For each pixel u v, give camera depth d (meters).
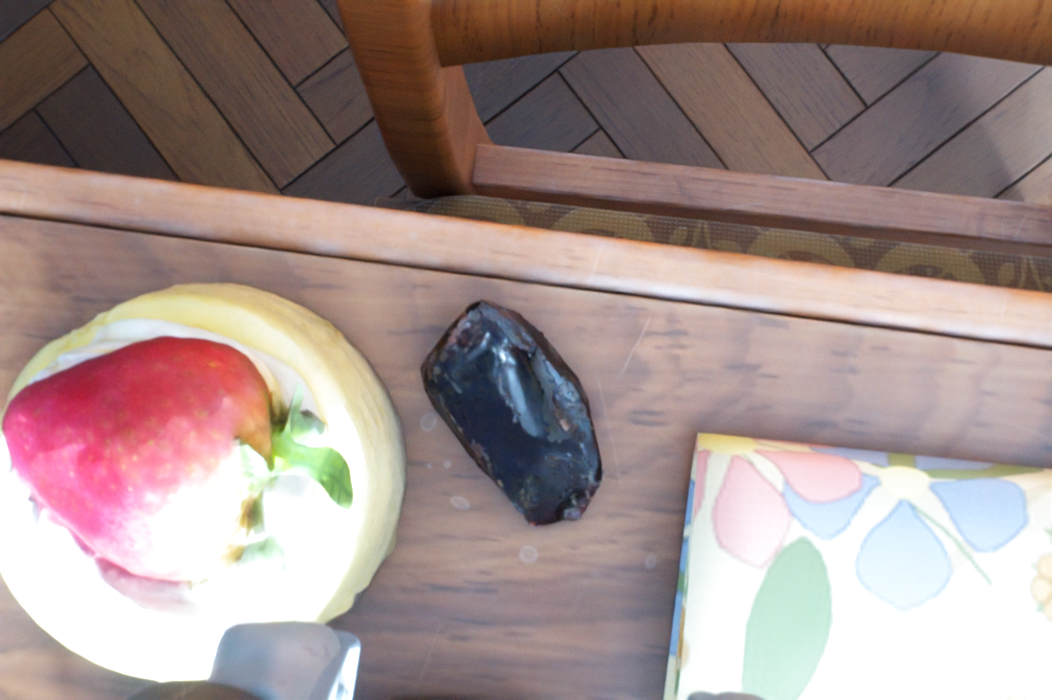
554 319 0.320
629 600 0.319
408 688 0.320
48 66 1.086
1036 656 0.292
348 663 0.148
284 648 0.141
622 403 0.319
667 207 0.645
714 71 1.071
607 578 0.319
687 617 0.295
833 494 0.299
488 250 0.321
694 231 0.607
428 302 0.321
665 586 0.318
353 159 1.078
